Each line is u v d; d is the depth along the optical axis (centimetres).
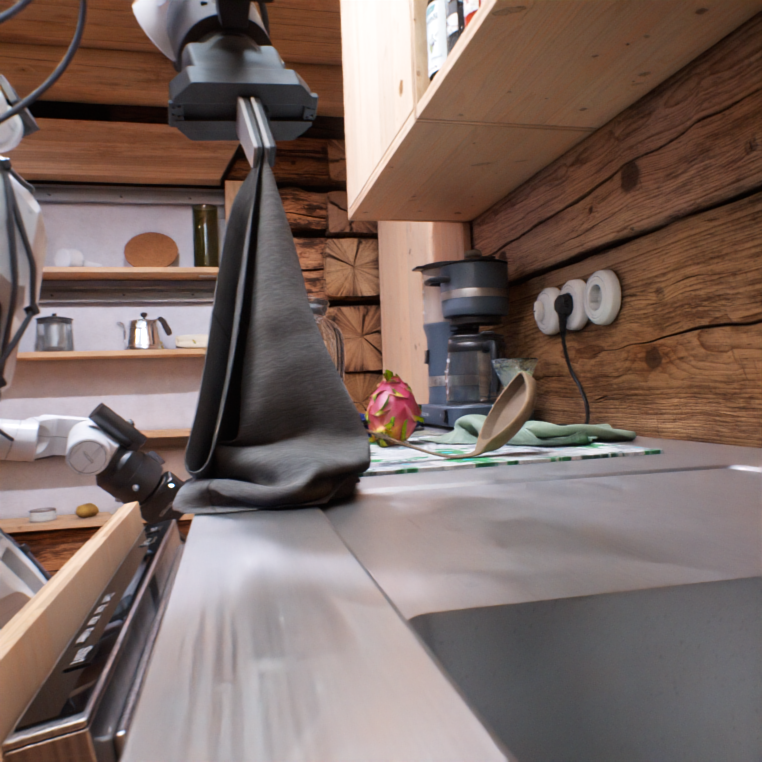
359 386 261.7
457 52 84.3
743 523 41.3
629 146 102.5
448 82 91.1
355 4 145.9
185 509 48.0
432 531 41.8
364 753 15.4
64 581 52.5
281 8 214.5
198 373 262.0
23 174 238.2
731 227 82.5
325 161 260.5
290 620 24.7
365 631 23.3
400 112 112.1
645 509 46.4
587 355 116.9
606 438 92.2
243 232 56.8
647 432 100.9
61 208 252.5
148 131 245.8
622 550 36.0
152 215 259.5
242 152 254.3
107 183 256.5
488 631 27.9
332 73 252.4
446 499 52.6
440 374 148.9
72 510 251.1
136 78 237.2
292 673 20.0
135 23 220.0
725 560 33.5
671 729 29.5
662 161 94.9
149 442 257.4
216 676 20.0
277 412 53.4
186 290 261.6
